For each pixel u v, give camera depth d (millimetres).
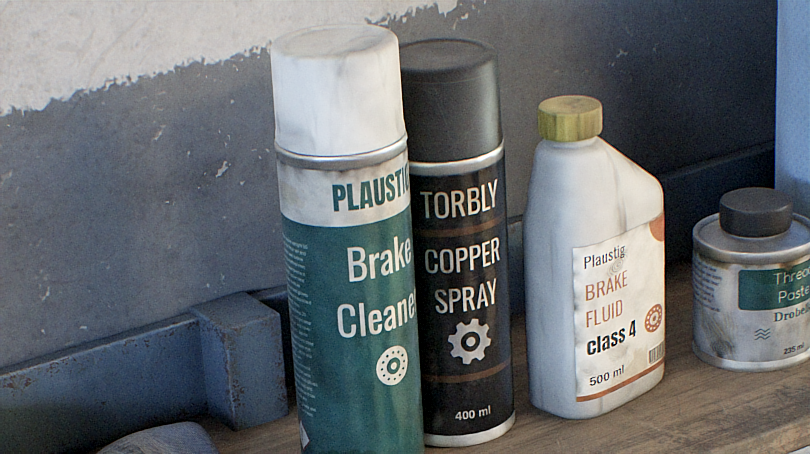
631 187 1222
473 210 1180
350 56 1075
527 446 1236
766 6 1444
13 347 1237
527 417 1268
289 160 1107
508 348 1234
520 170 1384
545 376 1256
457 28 1321
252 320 1257
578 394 1247
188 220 1269
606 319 1235
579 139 1193
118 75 1213
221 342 1256
